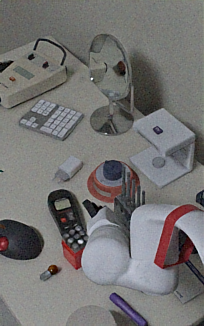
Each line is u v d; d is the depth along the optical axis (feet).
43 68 5.994
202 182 5.133
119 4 5.690
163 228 2.941
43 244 4.741
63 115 5.727
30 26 7.687
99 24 6.180
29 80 5.871
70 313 4.310
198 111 5.385
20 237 4.610
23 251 4.588
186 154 5.096
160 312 4.290
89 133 5.601
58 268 4.580
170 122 5.026
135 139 5.524
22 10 7.673
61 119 5.689
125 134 5.575
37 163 5.356
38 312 4.325
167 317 4.261
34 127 5.629
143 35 5.583
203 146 5.570
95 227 3.528
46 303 4.374
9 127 5.696
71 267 4.583
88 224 3.636
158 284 3.039
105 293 4.415
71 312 4.316
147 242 3.029
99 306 4.064
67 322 3.989
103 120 5.637
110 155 5.393
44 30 7.382
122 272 3.059
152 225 3.017
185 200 5.002
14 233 4.624
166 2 5.060
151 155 5.321
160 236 3.020
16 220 4.917
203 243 2.792
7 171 5.301
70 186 5.153
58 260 4.631
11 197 5.090
